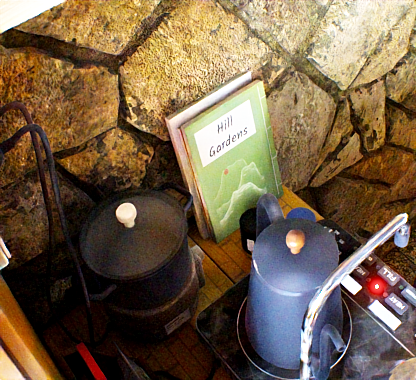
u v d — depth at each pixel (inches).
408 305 29.20
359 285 30.39
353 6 36.61
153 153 32.57
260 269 24.65
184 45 29.58
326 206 48.74
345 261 19.00
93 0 24.62
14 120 25.20
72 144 27.93
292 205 37.31
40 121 26.14
